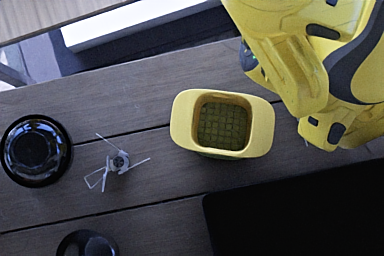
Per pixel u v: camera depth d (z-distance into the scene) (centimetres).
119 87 135.0
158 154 131.2
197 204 128.2
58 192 133.9
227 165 128.3
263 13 73.4
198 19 205.1
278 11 72.7
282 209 122.0
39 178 126.5
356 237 118.2
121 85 135.0
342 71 90.6
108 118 134.4
